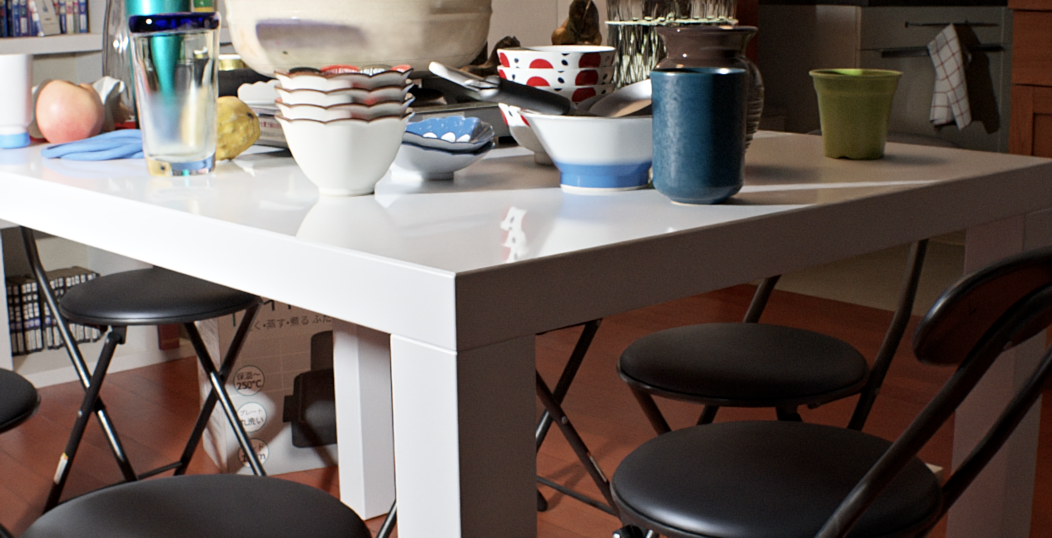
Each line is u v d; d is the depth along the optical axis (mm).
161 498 1152
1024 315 956
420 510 899
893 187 1173
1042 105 2817
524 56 1290
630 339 3459
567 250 907
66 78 3319
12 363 3145
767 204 1087
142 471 2528
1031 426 1406
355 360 2233
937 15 4839
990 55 5138
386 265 887
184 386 3082
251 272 1015
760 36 4827
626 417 2833
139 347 3273
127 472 1988
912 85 4781
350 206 1101
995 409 1385
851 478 1188
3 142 1564
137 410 2903
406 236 965
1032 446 1415
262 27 1401
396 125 1138
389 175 1280
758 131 1631
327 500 1172
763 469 1210
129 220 1154
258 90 1530
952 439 2647
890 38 4648
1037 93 2822
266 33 1400
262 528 1091
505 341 875
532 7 4350
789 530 1115
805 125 4740
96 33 3132
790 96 4770
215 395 2228
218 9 3501
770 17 4782
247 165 1371
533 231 978
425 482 891
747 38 1260
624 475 1246
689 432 1328
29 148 1572
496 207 1086
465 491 868
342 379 2270
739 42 1255
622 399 2957
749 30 1250
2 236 3262
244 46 1438
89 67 3271
